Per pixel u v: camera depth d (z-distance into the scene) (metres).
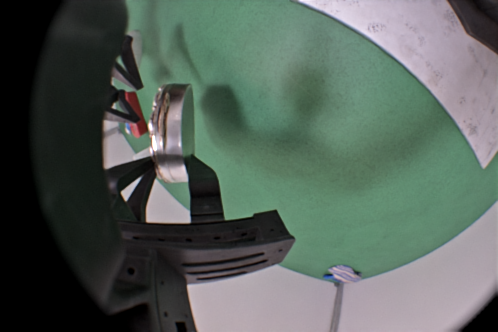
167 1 0.152
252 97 0.181
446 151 0.134
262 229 0.066
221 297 0.227
